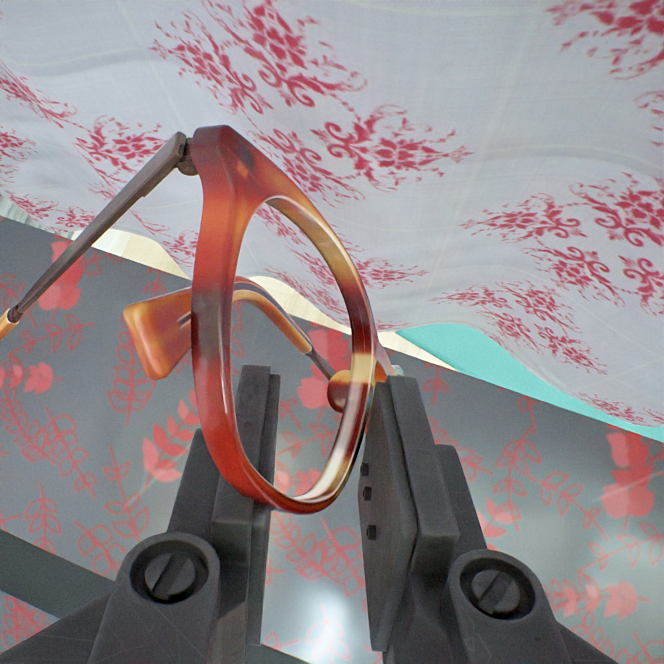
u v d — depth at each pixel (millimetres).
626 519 314
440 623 69
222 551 74
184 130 198
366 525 104
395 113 125
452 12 94
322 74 121
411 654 74
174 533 71
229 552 74
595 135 134
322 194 181
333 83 122
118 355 358
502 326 312
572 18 96
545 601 67
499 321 308
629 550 310
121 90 174
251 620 83
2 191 326
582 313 234
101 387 355
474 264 234
